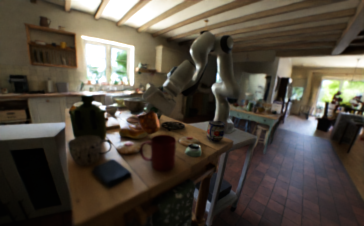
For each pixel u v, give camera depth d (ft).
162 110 2.072
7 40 5.803
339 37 7.348
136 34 10.677
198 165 1.584
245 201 4.270
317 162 6.908
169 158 1.316
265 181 5.305
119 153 1.603
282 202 4.200
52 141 2.785
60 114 7.010
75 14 7.527
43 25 6.347
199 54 2.300
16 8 5.715
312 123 17.559
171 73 2.063
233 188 4.891
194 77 2.396
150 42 11.768
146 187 1.099
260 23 7.959
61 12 7.028
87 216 0.777
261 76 28.793
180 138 2.118
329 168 6.305
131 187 1.080
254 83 30.194
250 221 3.536
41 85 7.256
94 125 1.657
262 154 7.714
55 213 3.241
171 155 1.324
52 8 6.695
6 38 5.759
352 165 6.623
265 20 7.499
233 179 5.418
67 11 7.133
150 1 6.697
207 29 9.351
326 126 13.313
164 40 12.734
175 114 13.730
